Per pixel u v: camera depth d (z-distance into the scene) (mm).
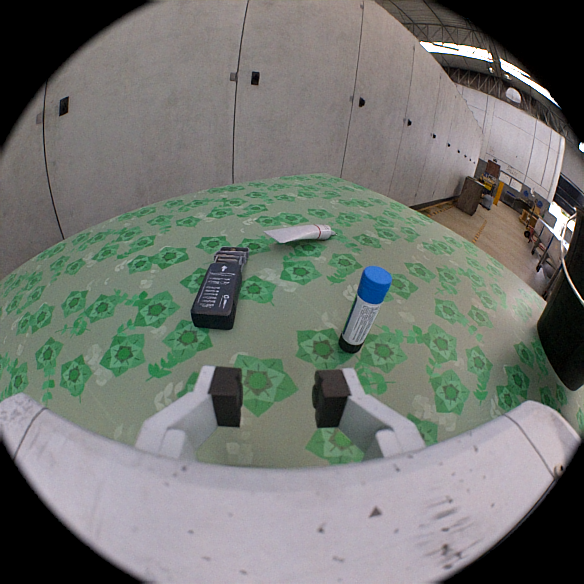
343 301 300
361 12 585
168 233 397
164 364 206
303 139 1096
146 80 459
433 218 2960
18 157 245
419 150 1957
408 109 1451
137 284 287
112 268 308
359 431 69
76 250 342
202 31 417
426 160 2190
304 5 471
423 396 202
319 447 165
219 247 369
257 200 542
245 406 187
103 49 229
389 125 1440
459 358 239
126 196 707
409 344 253
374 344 251
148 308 257
